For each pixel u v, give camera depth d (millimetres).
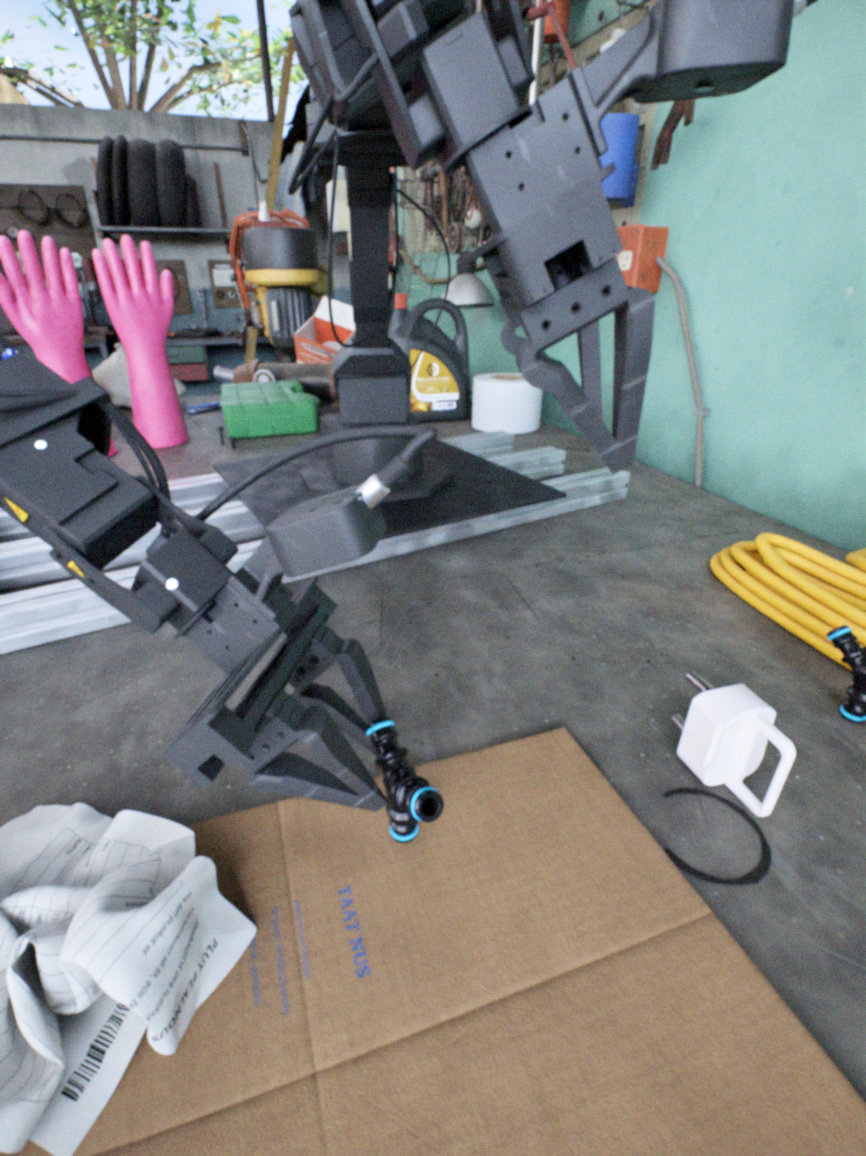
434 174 1307
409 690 464
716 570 635
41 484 268
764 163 756
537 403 1228
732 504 845
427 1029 248
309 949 279
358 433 280
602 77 218
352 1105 225
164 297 1074
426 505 711
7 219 4060
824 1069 234
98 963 227
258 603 281
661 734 418
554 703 449
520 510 773
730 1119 220
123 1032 241
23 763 392
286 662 301
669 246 933
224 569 281
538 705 447
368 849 329
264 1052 241
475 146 221
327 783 301
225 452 1101
